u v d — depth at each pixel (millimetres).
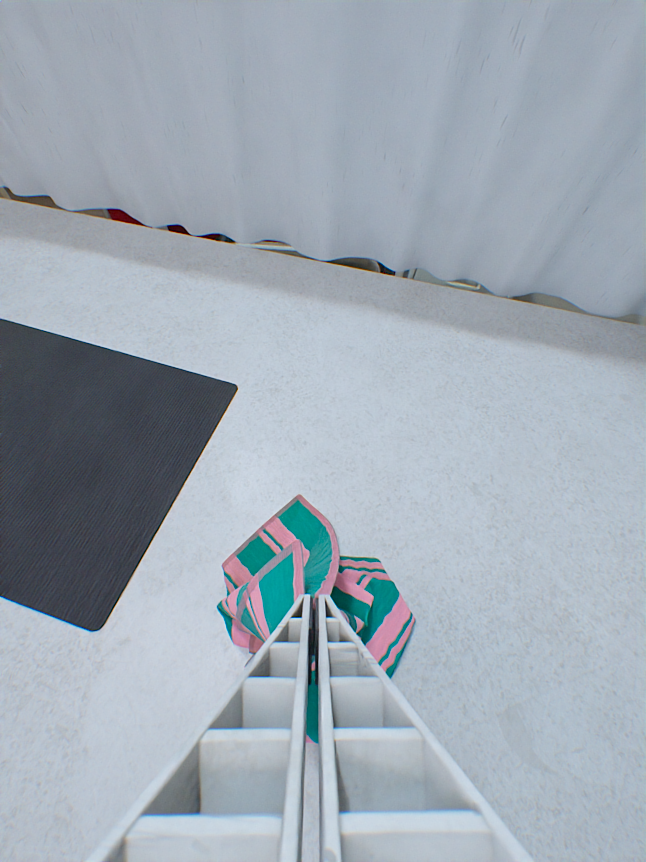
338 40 358
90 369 419
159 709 256
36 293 490
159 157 516
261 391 419
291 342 466
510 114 378
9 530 315
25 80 470
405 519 344
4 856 215
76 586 294
